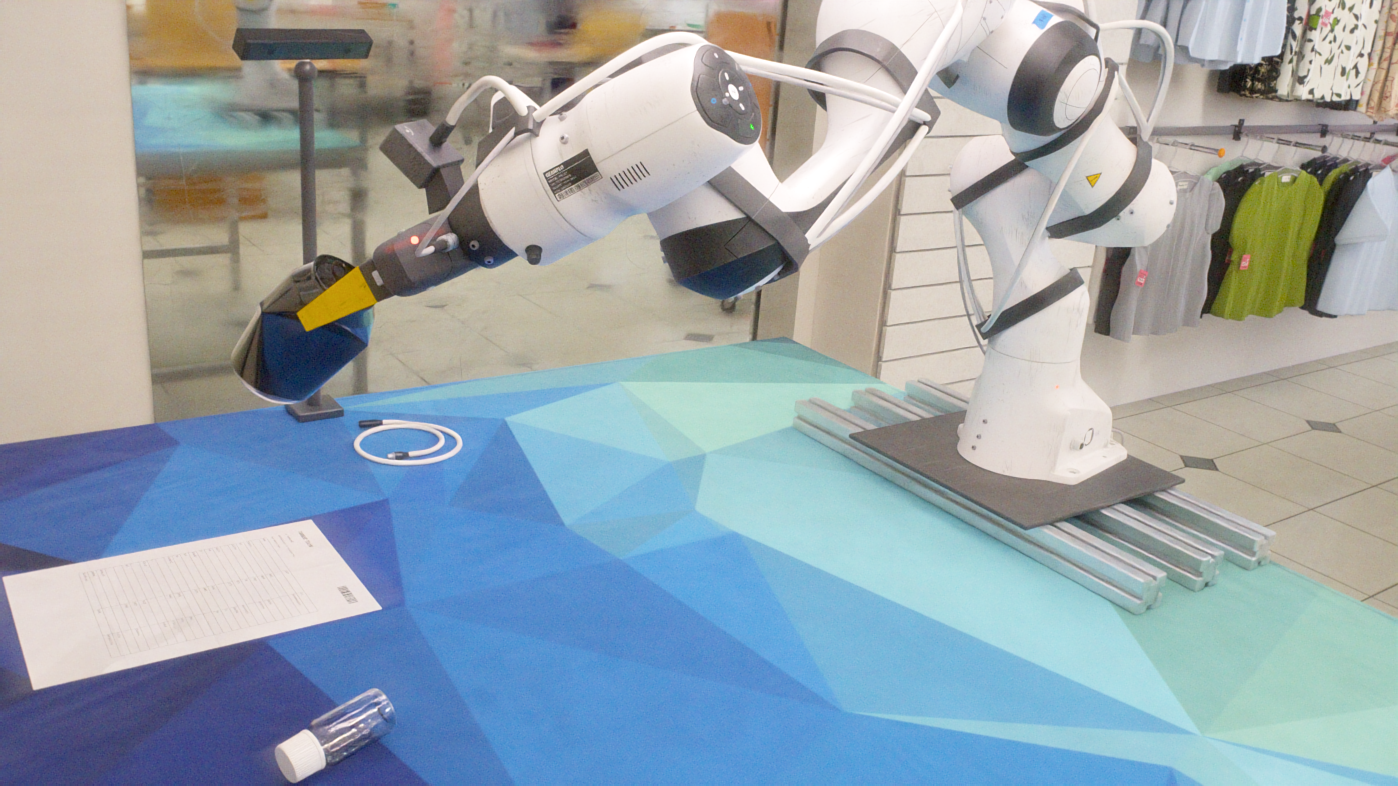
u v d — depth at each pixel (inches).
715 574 49.45
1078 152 47.66
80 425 95.59
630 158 29.89
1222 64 147.22
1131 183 51.22
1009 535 53.73
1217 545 54.27
